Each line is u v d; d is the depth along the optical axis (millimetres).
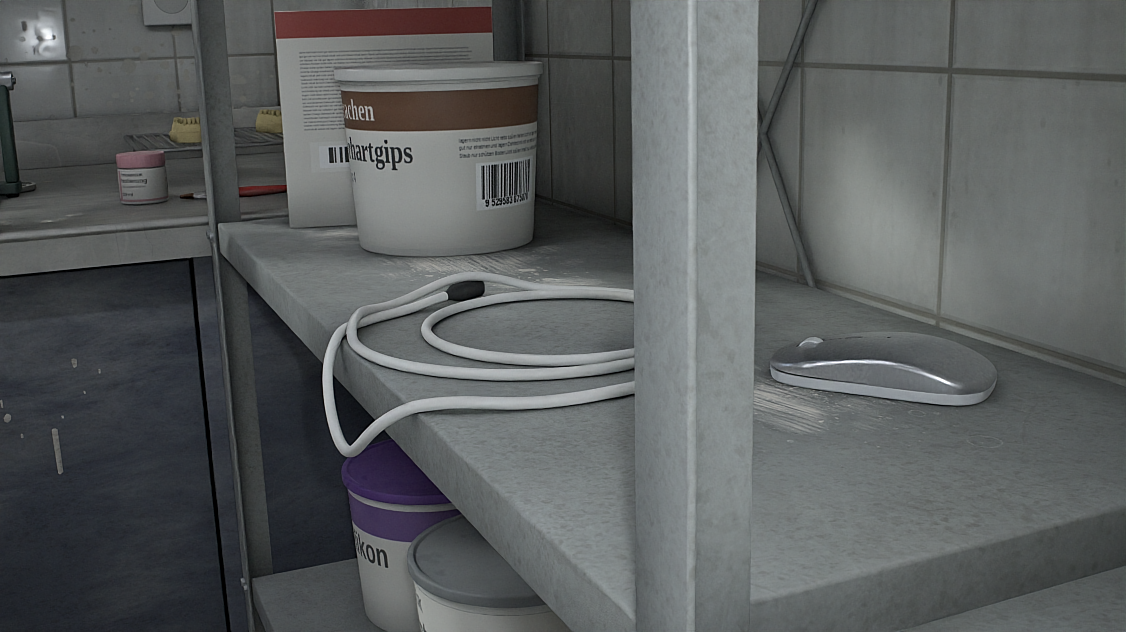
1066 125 621
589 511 454
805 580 393
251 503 1261
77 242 1166
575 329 726
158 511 1276
